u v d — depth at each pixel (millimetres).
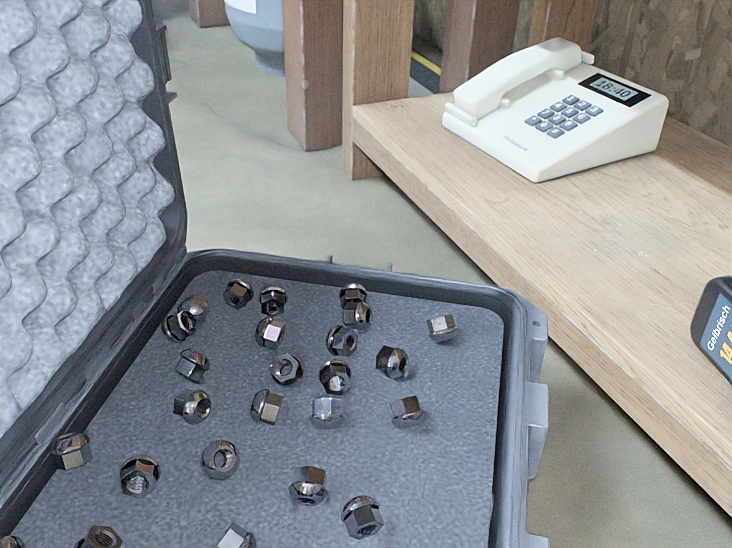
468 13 1148
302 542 421
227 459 457
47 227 454
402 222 970
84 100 503
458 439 491
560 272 665
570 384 715
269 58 1422
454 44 1208
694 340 575
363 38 949
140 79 553
